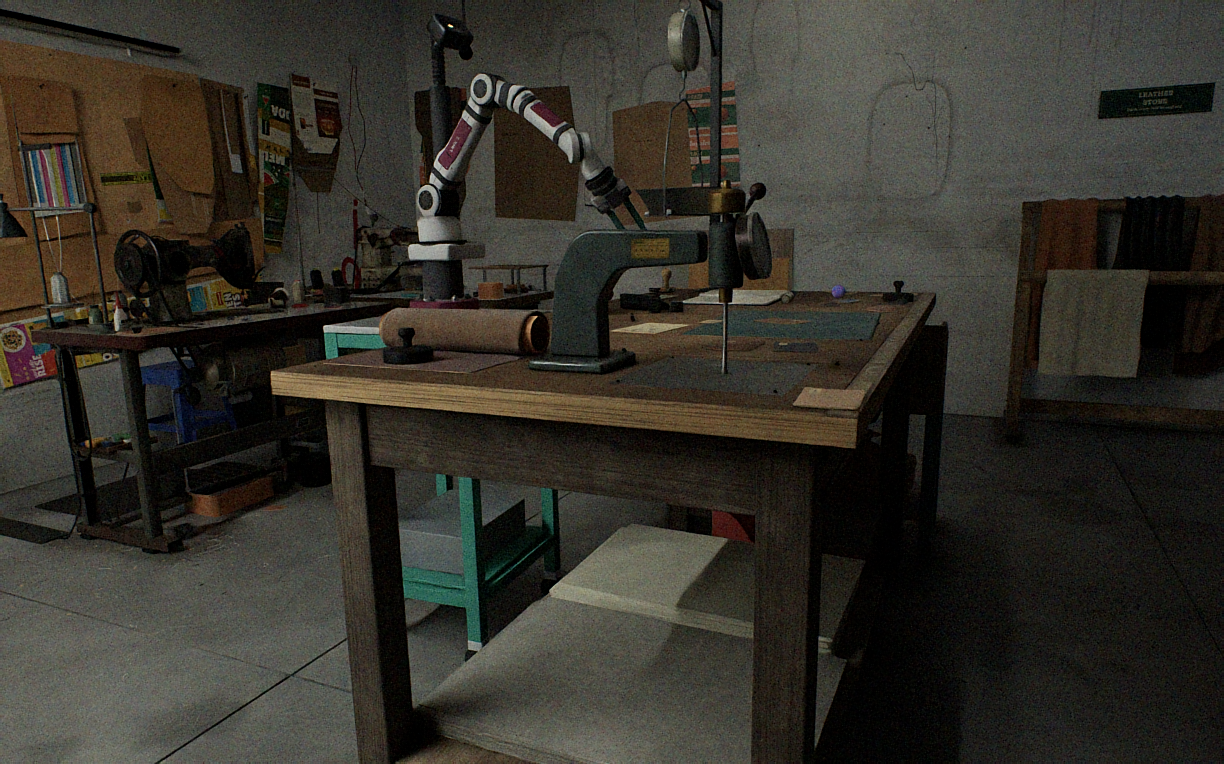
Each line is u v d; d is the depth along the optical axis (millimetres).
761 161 4659
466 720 1353
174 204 3972
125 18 3731
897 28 4229
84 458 2702
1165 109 3811
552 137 1717
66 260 3548
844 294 2176
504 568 2031
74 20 3525
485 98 1780
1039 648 1997
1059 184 4059
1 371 3348
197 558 2659
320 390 1136
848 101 4399
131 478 3554
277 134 4525
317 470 3378
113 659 2029
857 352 1239
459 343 1284
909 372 2261
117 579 2506
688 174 4846
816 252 4628
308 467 3367
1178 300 3723
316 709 1798
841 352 1242
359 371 1153
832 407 855
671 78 4786
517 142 5287
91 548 2763
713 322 1649
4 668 1996
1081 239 3898
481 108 1807
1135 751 1603
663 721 1336
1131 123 3885
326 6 4846
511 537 2161
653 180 4945
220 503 3055
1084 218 3877
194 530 2915
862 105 4373
